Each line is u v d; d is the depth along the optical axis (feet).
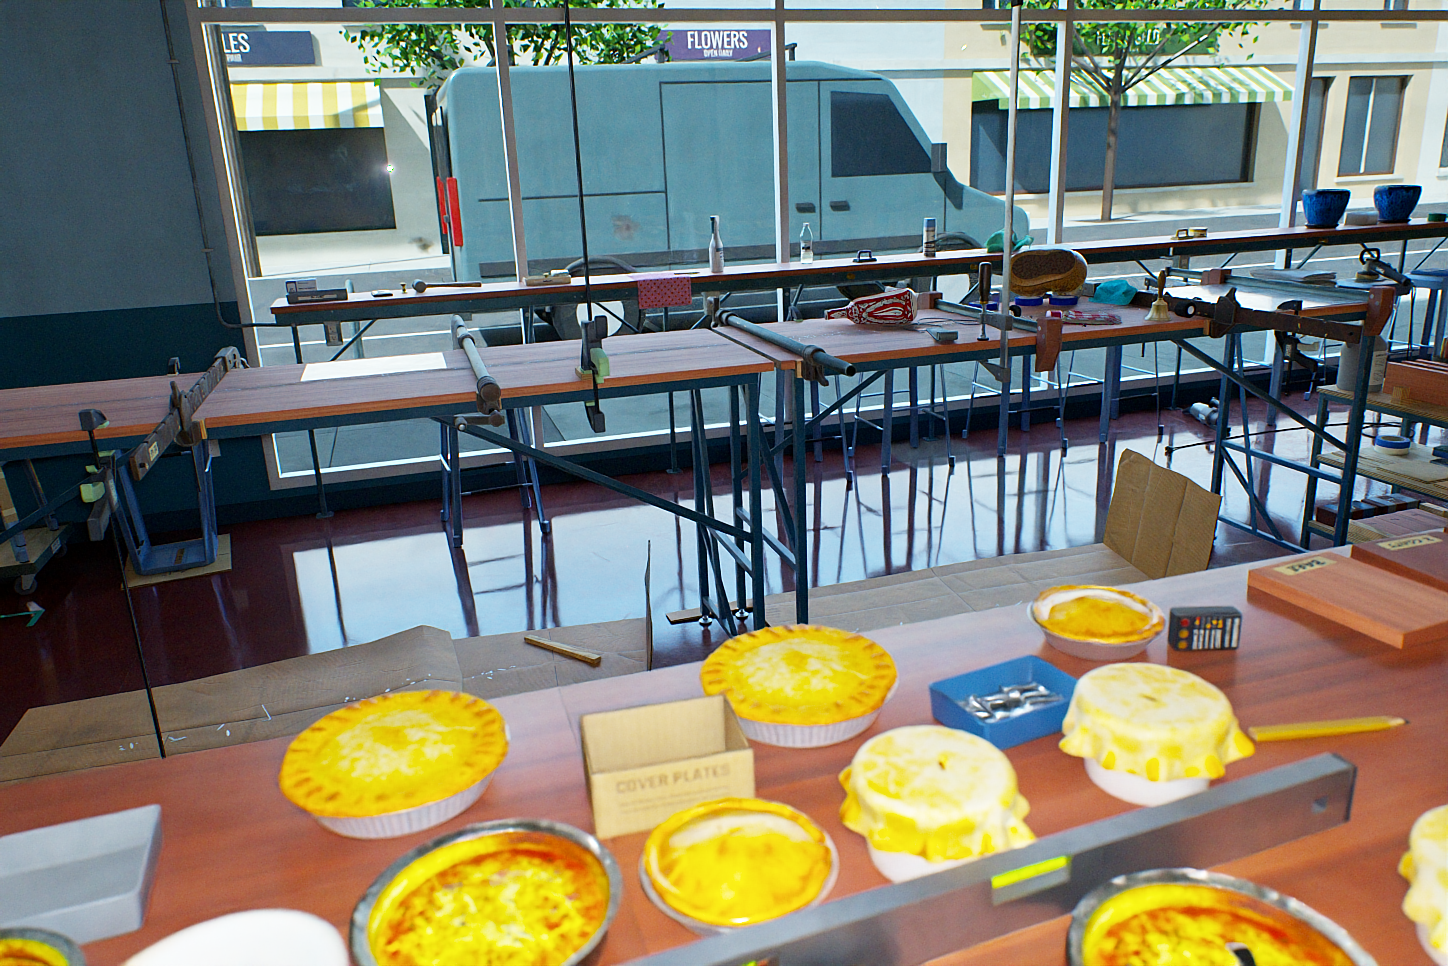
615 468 18.431
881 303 11.248
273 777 3.131
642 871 2.508
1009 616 4.009
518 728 3.350
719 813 2.633
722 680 3.291
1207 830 2.540
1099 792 2.900
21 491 15.694
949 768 2.595
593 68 28.385
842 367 8.767
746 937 2.175
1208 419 19.911
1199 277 13.969
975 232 33.134
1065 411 20.996
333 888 2.634
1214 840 2.559
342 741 3.037
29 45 14.266
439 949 2.270
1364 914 2.408
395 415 8.687
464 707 3.200
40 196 14.769
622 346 10.665
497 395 8.458
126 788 3.105
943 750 2.672
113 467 8.149
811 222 31.396
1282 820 2.633
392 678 11.176
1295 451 18.295
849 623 12.244
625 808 2.772
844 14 17.561
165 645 12.431
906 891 2.291
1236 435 19.424
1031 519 15.477
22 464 14.921
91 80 14.586
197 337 15.860
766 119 30.153
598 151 28.972
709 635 12.125
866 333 10.857
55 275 15.081
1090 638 3.580
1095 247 18.850
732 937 2.176
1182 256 19.664
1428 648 3.632
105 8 14.413
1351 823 2.727
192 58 14.879
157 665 11.926
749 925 2.333
